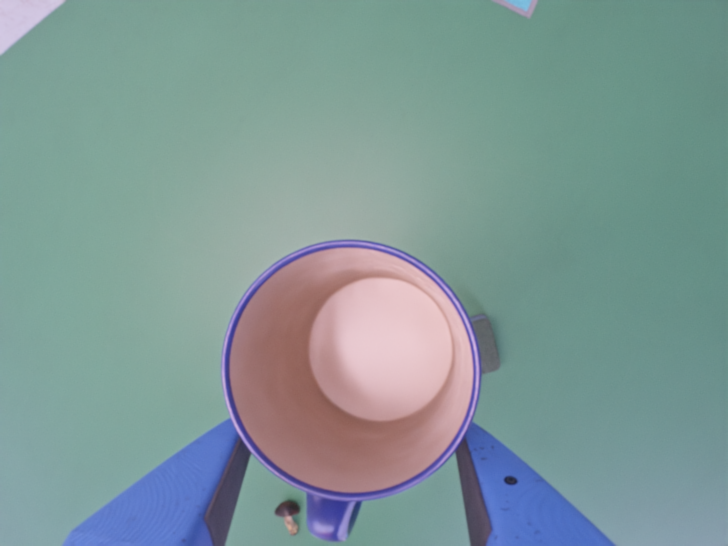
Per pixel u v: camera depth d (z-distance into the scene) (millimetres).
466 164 520
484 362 511
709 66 468
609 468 541
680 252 502
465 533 572
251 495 598
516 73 501
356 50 517
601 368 529
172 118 550
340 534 147
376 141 528
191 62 539
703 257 498
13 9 506
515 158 513
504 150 513
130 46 545
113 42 547
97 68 553
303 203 545
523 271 527
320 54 522
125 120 557
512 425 548
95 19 546
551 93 499
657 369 521
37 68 563
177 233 566
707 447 523
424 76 513
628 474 539
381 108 523
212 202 556
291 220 548
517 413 546
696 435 523
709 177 486
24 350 616
